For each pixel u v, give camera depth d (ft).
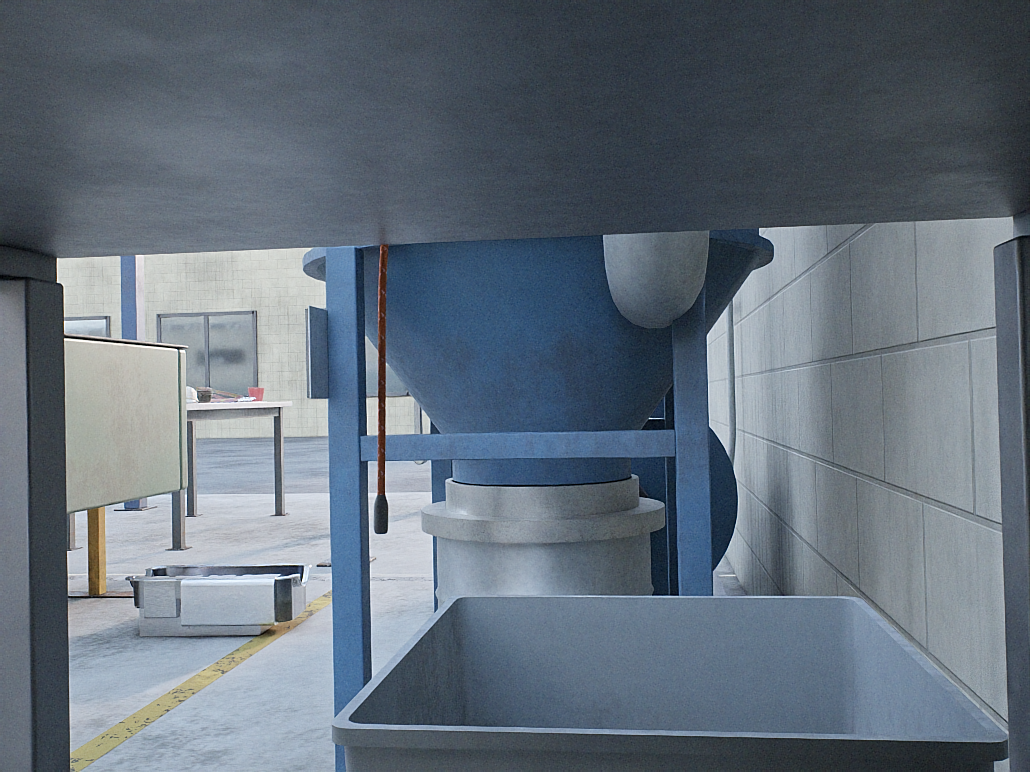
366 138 1.130
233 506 23.541
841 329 5.859
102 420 11.298
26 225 1.621
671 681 3.225
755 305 10.220
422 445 5.005
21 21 0.765
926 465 4.162
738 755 1.916
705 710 3.205
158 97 0.962
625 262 4.158
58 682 1.860
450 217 1.636
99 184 1.334
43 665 1.815
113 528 19.831
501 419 5.556
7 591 1.794
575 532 5.453
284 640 10.188
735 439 11.721
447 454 4.988
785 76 0.941
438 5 0.753
